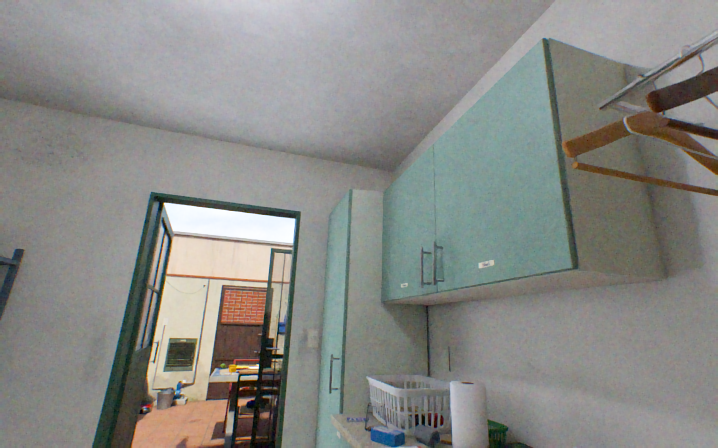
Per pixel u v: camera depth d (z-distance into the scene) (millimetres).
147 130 2126
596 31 1083
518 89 957
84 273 1844
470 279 1068
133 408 2336
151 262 2099
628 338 888
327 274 2180
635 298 882
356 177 2533
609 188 832
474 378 1445
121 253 1921
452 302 1635
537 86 889
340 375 1641
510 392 1246
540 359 1137
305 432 2009
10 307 1720
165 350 5865
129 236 1954
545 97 859
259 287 6624
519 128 935
